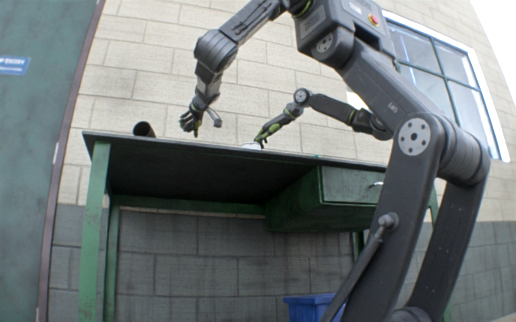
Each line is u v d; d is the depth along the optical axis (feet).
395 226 1.872
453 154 1.839
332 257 5.973
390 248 1.887
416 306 2.457
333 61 2.861
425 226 6.999
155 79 5.997
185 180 4.422
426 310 2.372
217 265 5.233
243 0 7.494
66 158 4.958
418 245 6.749
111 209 4.882
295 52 7.425
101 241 4.739
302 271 5.675
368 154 7.105
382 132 3.311
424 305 2.399
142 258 4.874
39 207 4.544
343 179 4.002
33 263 4.236
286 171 4.196
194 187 4.723
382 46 3.077
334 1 2.822
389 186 1.982
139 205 5.040
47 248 4.361
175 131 5.787
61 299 4.222
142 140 3.229
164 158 3.684
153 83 5.955
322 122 6.964
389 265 1.867
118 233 4.873
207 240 5.322
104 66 5.740
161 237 5.087
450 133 1.804
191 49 6.504
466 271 7.010
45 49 5.411
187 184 4.586
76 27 5.786
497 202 8.312
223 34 2.534
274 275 5.486
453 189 2.406
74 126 5.172
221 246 5.365
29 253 4.261
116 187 4.660
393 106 2.206
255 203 5.650
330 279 5.799
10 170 4.538
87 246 2.815
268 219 5.374
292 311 4.439
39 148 4.833
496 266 7.467
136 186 4.629
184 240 5.196
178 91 6.073
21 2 5.525
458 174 2.016
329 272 5.841
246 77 6.703
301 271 5.669
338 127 7.066
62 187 4.785
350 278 1.973
